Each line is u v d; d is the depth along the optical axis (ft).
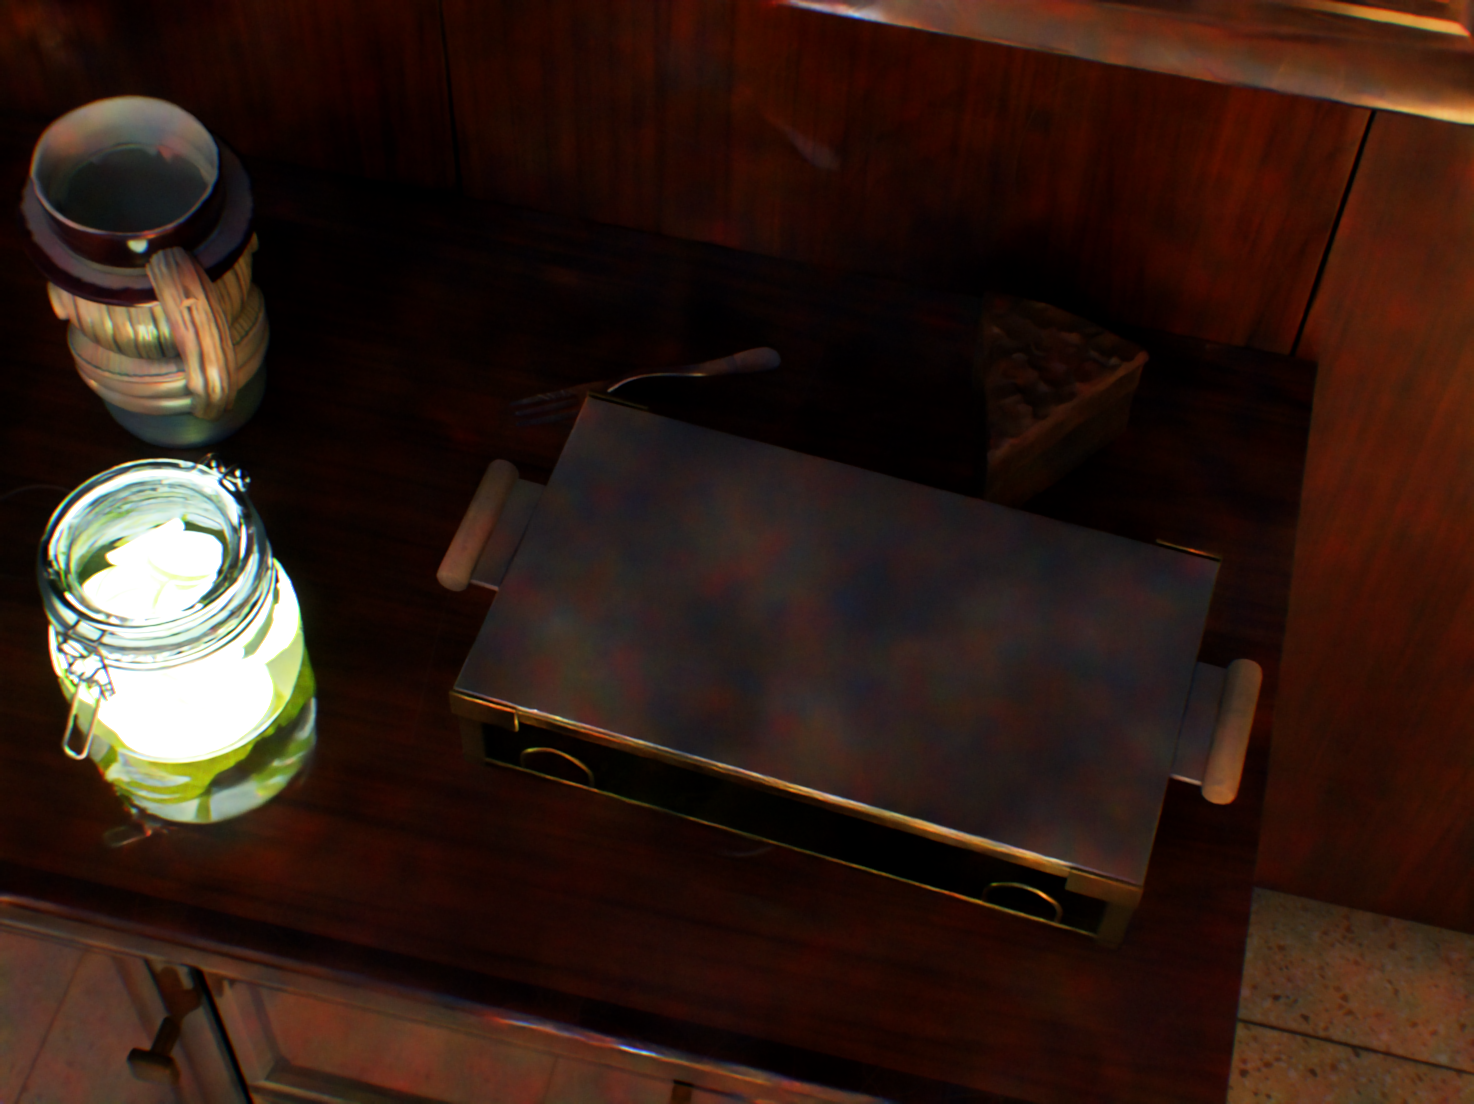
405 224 4.012
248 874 3.277
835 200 3.846
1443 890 5.121
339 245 3.980
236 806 3.340
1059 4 1.994
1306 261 3.704
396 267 3.954
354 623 3.528
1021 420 3.506
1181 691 3.249
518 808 3.348
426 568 3.591
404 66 3.833
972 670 3.261
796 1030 3.158
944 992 3.196
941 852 3.288
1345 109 3.439
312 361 3.828
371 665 3.485
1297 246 3.683
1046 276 3.872
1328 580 4.341
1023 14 2.012
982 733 3.201
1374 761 4.783
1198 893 3.294
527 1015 3.161
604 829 3.332
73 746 3.391
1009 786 3.153
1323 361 3.876
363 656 3.494
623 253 3.985
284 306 3.897
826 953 3.226
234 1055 3.690
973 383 3.785
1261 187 3.601
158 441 3.696
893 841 3.296
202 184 3.582
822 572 3.353
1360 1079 5.038
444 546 3.616
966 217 3.805
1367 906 5.253
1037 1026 3.170
